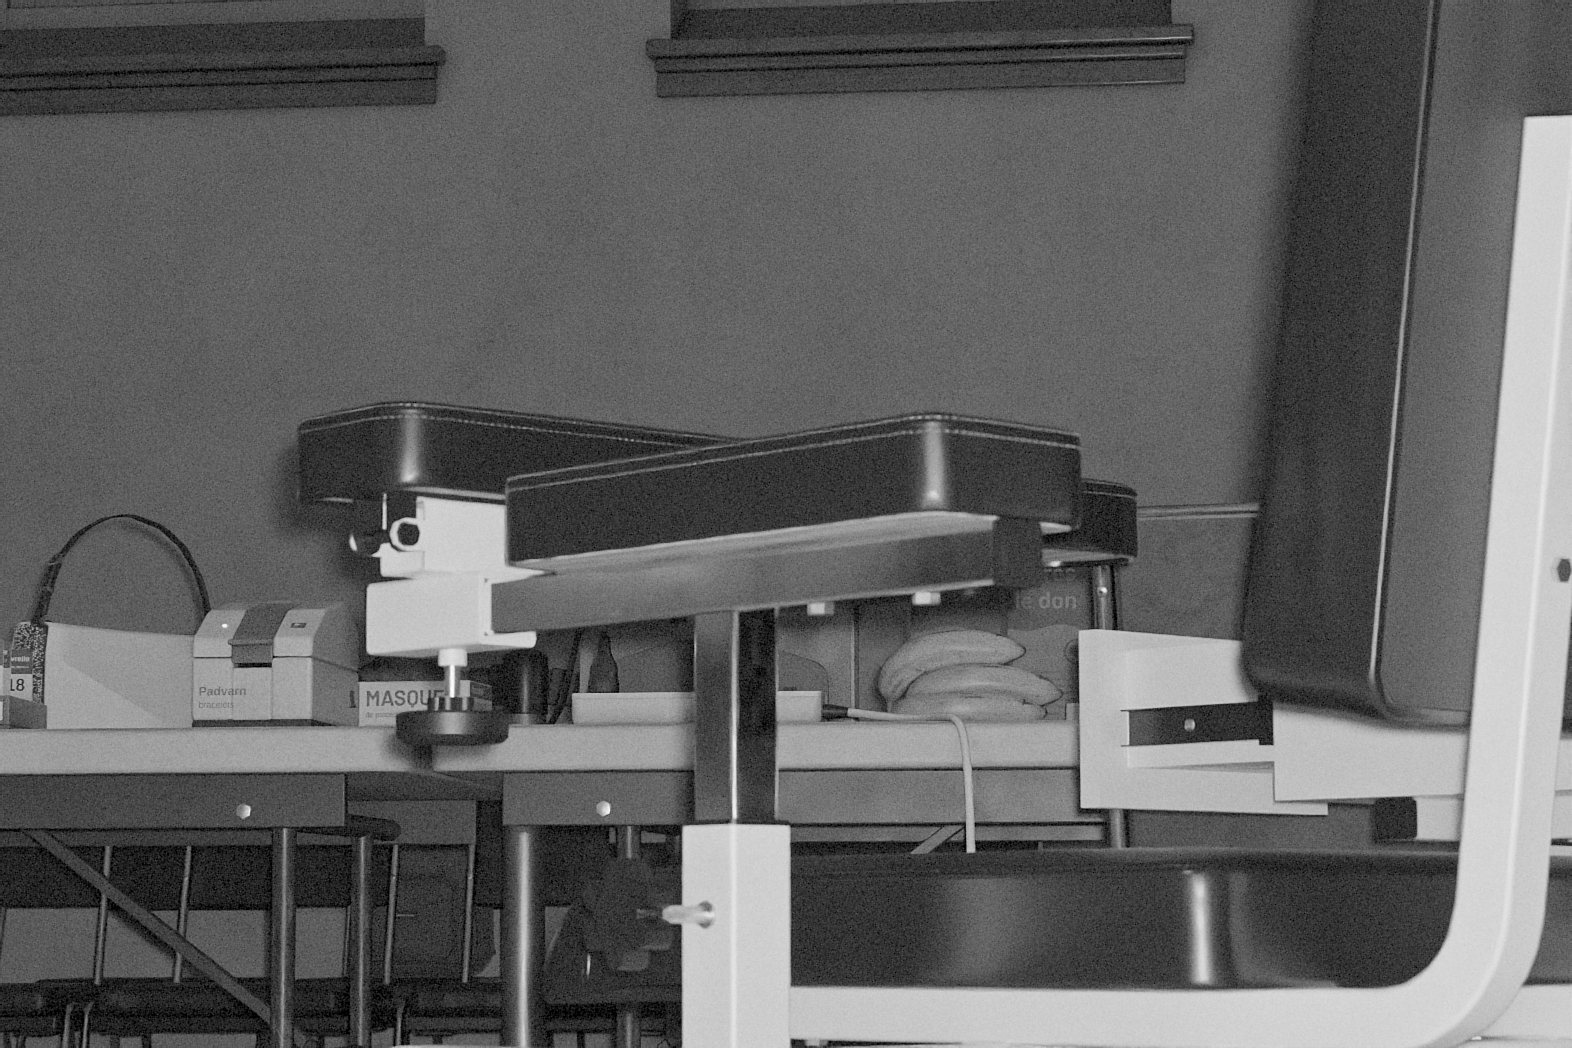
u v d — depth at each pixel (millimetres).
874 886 1776
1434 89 1597
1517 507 1626
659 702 3543
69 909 7360
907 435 1599
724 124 7397
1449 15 1601
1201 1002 1739
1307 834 2743
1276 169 7266
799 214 7360
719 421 7329
